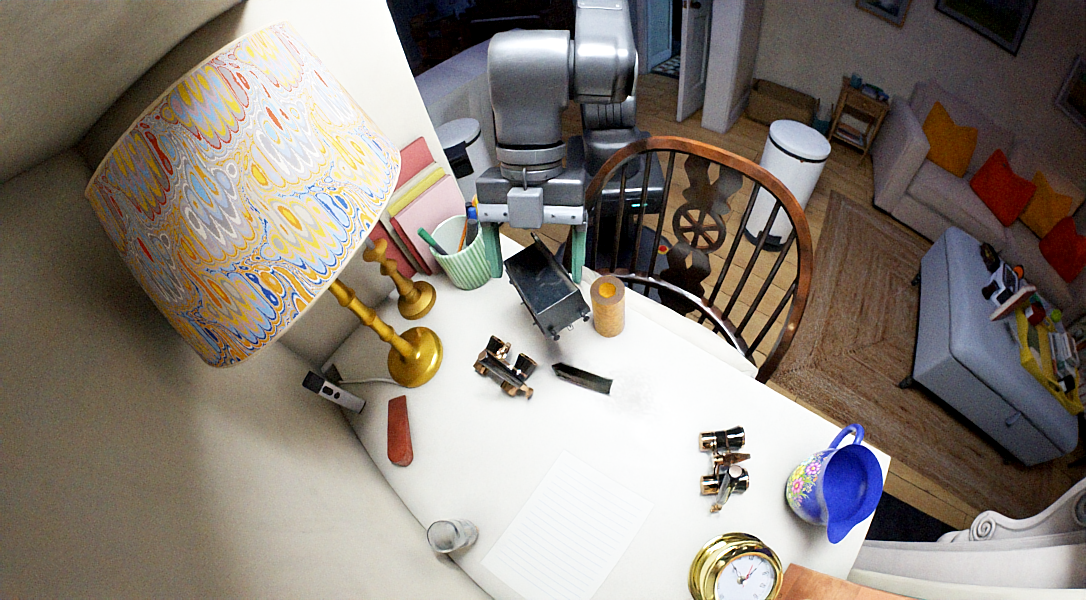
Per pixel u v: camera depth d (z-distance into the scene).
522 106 0.258
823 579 0.206
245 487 0.149
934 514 0.631
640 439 0.419
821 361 1.175
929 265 1.089
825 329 1.255
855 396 1.048
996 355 0.558
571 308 0.360
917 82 1.365
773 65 2.172
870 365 1.108
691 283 0.662
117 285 0.104
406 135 0.501
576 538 0.345
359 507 0.282
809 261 0.427
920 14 1.013
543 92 0.249
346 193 0.207
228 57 0.100
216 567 0.068
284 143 0.154
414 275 0.643
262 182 0.144
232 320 0.149
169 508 0.065
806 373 1.157
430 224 0.569
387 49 0.388
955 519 0.567
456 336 0.547
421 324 0.568
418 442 0.438
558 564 0.324
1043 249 0.734
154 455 0.077
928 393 0.947
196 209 0.110
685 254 0.629
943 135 1.171
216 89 0.099
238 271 0.143
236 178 0.128
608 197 0.776
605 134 0.710
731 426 0.410
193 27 0.127
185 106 0.084
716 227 0.549
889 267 1.382
